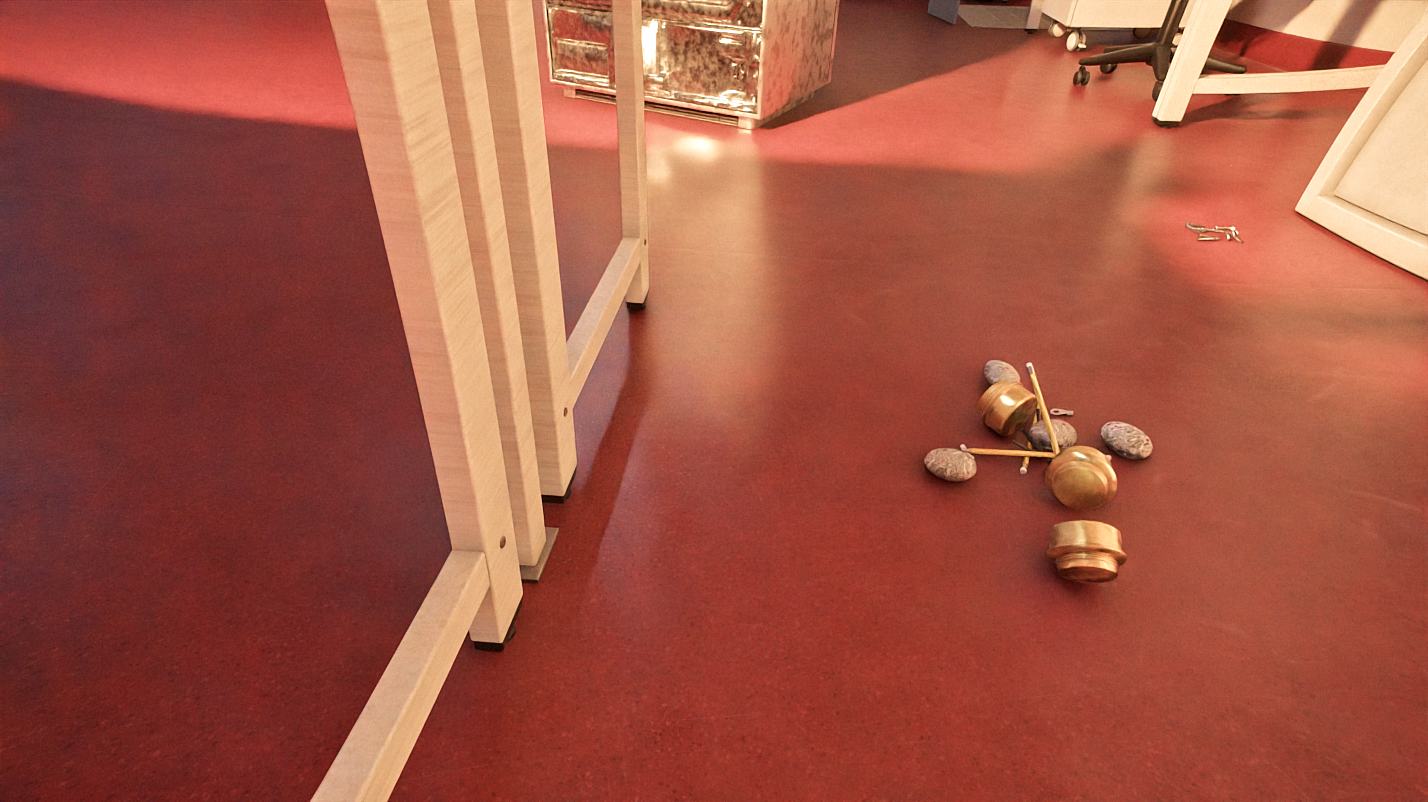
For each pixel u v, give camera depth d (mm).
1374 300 1432
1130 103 2714
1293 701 727
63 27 2699
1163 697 717
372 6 419
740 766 641
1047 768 654
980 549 862
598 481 931
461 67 539
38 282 1289
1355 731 711
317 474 925
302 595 774
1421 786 683
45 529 847
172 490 896
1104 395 1139
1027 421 1075
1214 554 874
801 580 811
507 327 661
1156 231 1702
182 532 842
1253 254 1606
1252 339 1300
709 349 1207
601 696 690
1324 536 909
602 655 725
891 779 638
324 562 810
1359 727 715
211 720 667
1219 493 963
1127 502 940
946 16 4195
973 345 1250
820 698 696
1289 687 738
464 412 569
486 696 686
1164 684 729
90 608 763
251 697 683
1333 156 1729
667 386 1113
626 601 779
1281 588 838
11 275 1302
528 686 696
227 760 639
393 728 509
